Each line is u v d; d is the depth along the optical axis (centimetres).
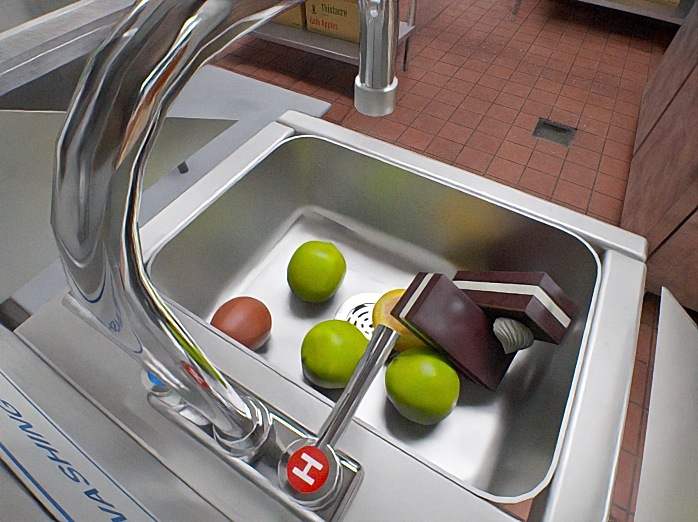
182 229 35.0
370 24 15.6
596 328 28.9
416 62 234.8
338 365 34.0
